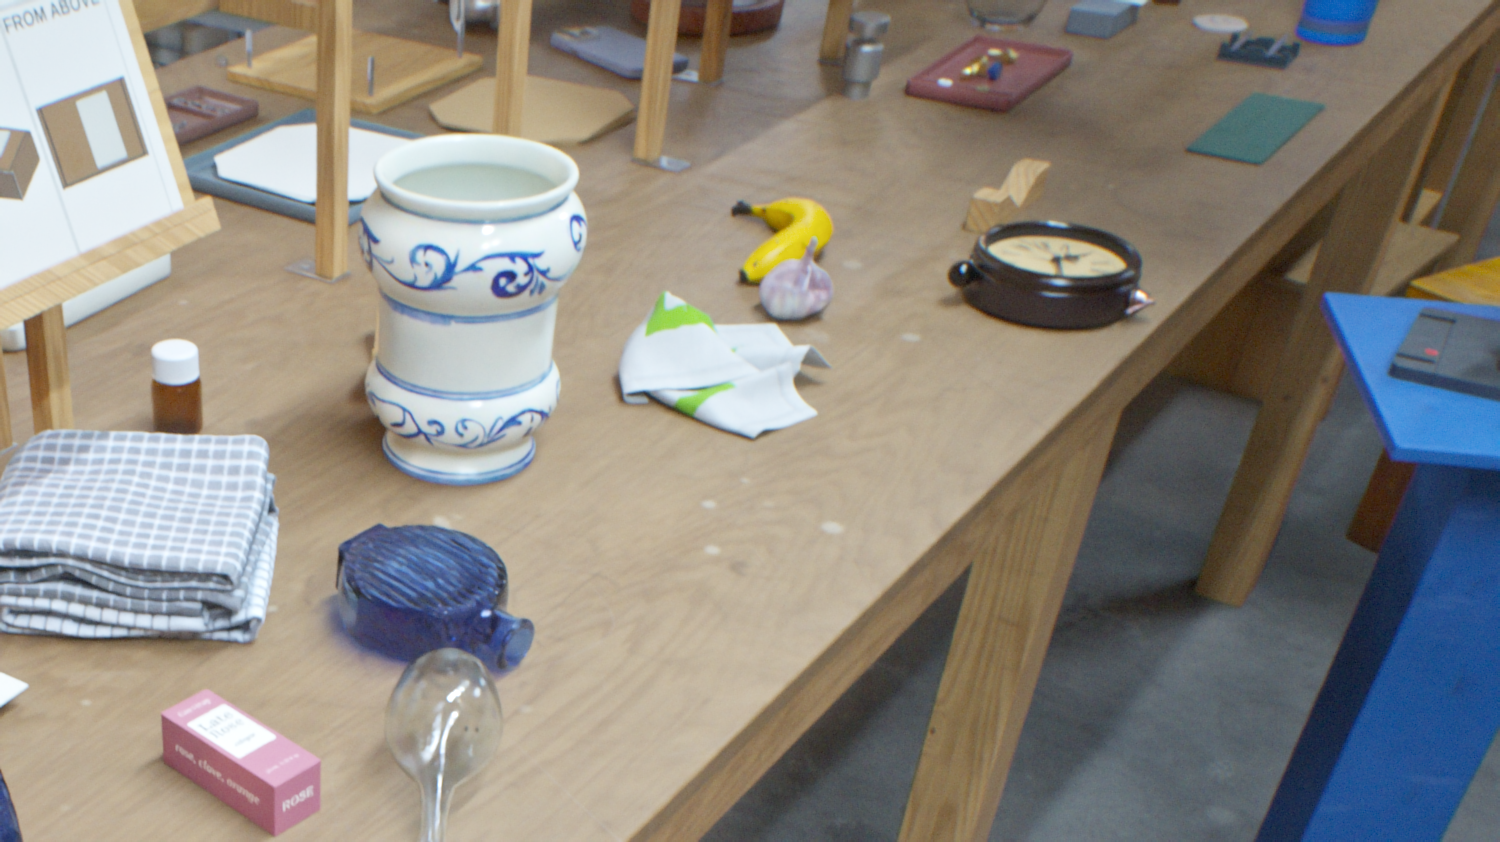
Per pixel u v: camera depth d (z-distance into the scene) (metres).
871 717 2.518
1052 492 1.563
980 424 1.300
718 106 1.860
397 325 1.192
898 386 1.351
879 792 2.387
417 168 1.205
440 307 1.157
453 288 1.137
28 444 1.159
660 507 1.216
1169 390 3.283
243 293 1.511
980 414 1.312
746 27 2.046
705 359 1.322
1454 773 1.461
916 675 2.595
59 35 0.996
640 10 2.085
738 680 1.056
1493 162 3.180
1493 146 3.168
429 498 1.232
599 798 0.972
